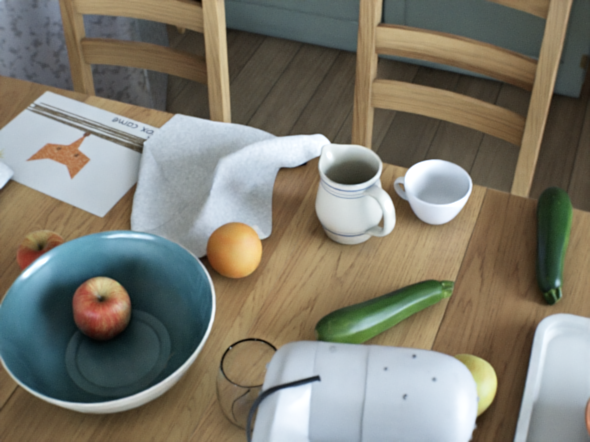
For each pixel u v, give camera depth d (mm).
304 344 672
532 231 1182
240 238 1098
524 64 1447
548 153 2421
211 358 1048
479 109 1554
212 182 1209
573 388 976
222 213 1209
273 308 1102
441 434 624
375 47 1566
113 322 1023
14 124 1408
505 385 1000
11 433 976
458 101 1567
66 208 1254
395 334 1063
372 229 1144
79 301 1020
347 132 2523
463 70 2708
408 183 1197
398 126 2535
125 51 1759
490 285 1114
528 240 1170
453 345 1047
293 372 642
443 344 1049
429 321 1076
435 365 645
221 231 1108
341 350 662
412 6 2551
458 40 1493
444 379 635
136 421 985
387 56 2788
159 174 1296
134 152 1340
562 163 2387
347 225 1133
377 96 1630
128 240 1086
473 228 1195
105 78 2123
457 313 1083
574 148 2433
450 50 1515
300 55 2826
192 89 2712
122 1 1684
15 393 1018
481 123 1573
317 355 655
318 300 1109
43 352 1029
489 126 1566
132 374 1025
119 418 989
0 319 985
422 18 2567
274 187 1269
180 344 1040
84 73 1810
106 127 1390
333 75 2736
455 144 2465
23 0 1922
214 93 1707
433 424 622
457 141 2474
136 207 1240
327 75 2737
